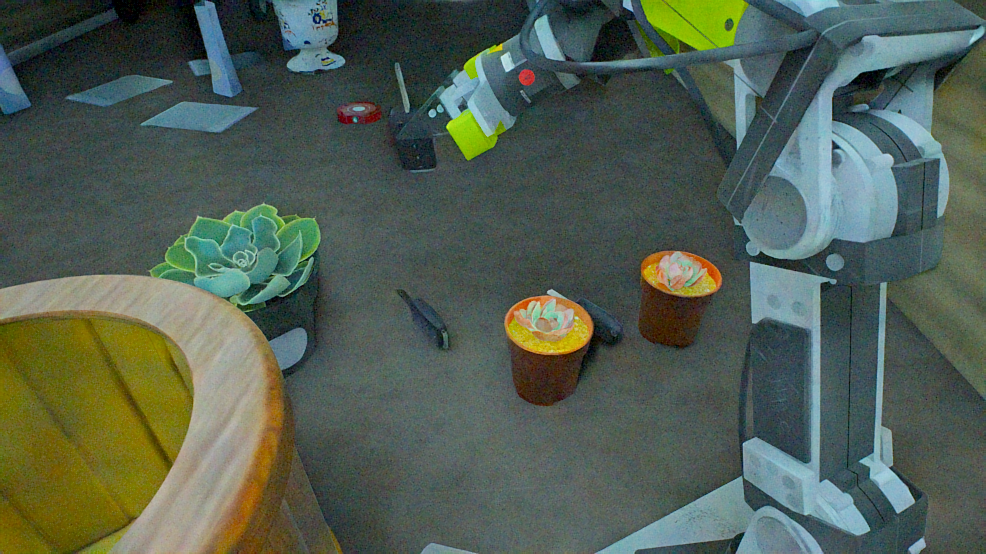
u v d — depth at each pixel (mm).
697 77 1327
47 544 422
